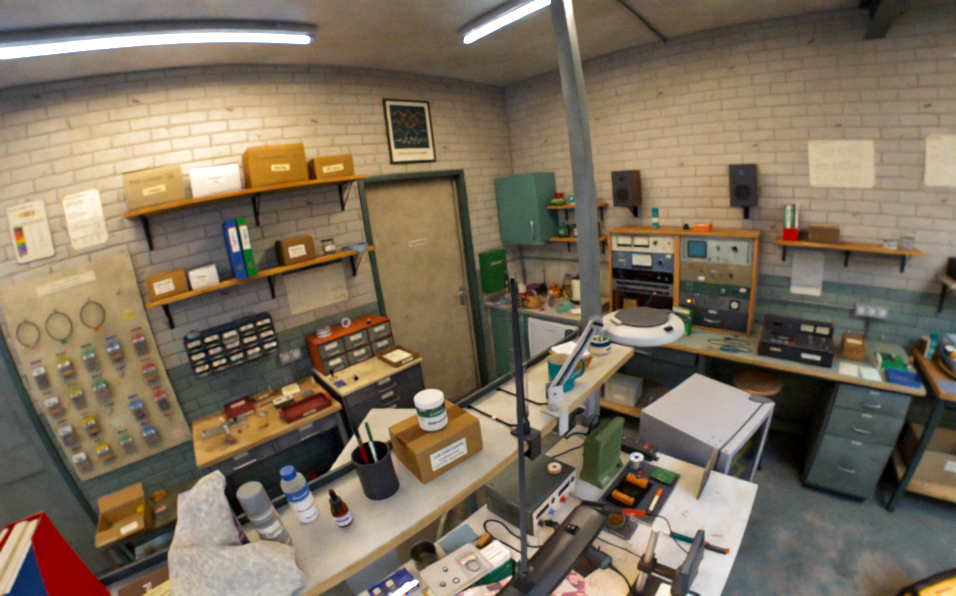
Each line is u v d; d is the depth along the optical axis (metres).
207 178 1.526
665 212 2.459
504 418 0.923
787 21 1.411
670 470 1.115
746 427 1.209
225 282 1.667
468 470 0.745
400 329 2.857
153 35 1.032
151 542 1.467
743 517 0.835
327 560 0.526
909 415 1.373
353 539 0.575
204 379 1.811
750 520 1.520
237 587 0.417
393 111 2.451
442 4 1.529
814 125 1.530
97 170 1.274
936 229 1.132
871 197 1.389
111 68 1.161
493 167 3.228
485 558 0.850
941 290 1.164
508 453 0.785
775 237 1.915
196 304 1.753
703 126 2.061
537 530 0.962
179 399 1.708
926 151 1.077
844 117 1.379
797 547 1.247
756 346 1.819
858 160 1.389
